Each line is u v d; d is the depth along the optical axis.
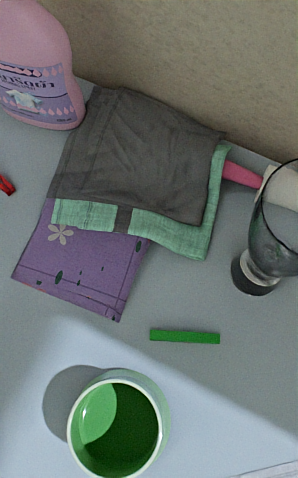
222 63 0.463
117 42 0.514
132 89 0.585
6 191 0.506
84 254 0.479
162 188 0.501
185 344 0.457
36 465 0.421
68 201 0.486
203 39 0.446
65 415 0.435
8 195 0.512
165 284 0.478
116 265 0.475
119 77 0.575
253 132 0.542
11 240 0.497
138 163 0.509
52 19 0.411
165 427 0.403
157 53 0.498
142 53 0.510
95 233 0.480
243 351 0.454
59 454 0.424
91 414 0.429
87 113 0.536
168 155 0.491
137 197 0.492
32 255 0.482
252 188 0.515
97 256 0.478
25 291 0.477
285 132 0.513
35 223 0.503
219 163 0.479
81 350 0.456
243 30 0.412
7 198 0.514
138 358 0.453
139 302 0.472
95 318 0.467
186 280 0.479
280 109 0.483
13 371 0.450
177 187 0.499
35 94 0.478
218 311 0.468
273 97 0.471
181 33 0.453
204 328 0.462
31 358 0.454
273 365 0.449
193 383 0.444
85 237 0.482
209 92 0.515
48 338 0.460
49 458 0.423
